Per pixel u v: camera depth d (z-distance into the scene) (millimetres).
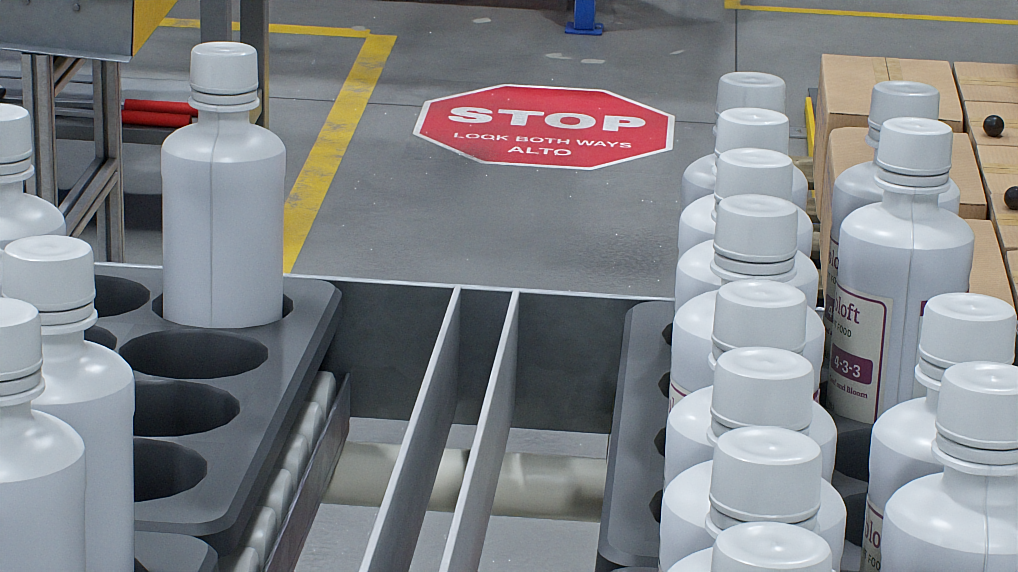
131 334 989
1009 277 3496
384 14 6156
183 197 993
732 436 611
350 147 5213
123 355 975
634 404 936
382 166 5109
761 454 602
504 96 5570
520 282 4545
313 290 1051
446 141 5267
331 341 1081
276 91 5550
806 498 602
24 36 3768
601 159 5194
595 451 3899
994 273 3481
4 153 877
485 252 4678
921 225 915
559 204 4934
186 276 1002
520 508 1073
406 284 1068
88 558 745
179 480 882
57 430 690
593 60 5847
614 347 1071
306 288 1053
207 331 998
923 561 657
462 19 6138
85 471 695
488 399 938
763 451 604
